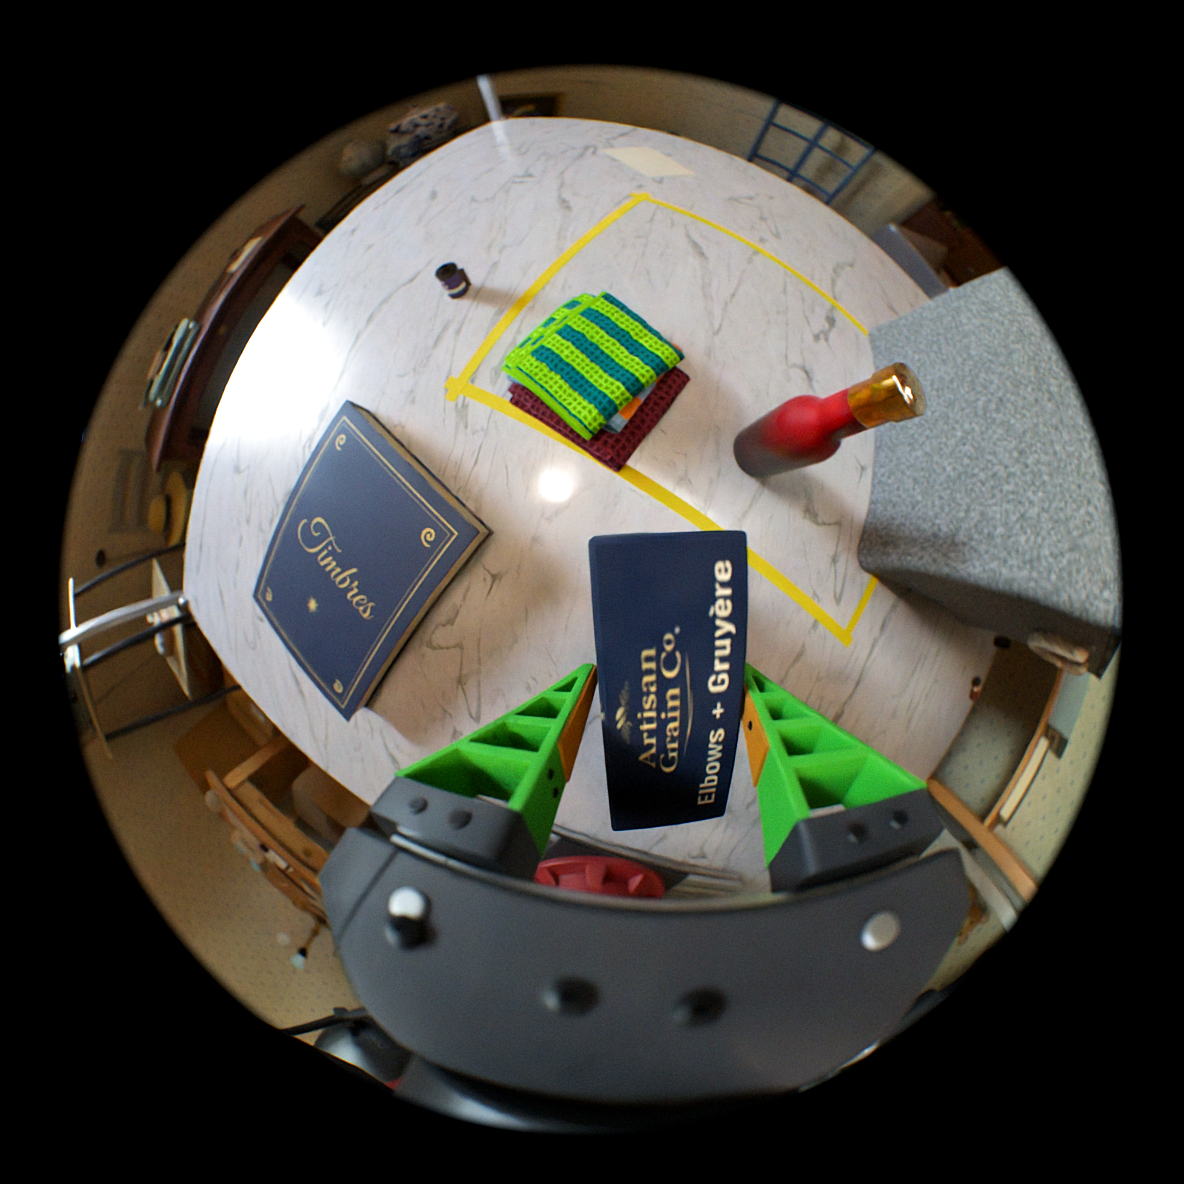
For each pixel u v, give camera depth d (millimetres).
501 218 206
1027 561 73
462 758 76
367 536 249
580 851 321
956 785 473
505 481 279
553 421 258
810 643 305
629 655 89
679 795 98
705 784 97
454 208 195
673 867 361
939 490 168
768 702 85
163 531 438
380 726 333
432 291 233
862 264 188
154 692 564
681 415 265
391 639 268
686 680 90
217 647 326
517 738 89
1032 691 288
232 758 851
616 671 90
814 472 270
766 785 64
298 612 265
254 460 267
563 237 218
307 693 330
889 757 343
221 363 481
